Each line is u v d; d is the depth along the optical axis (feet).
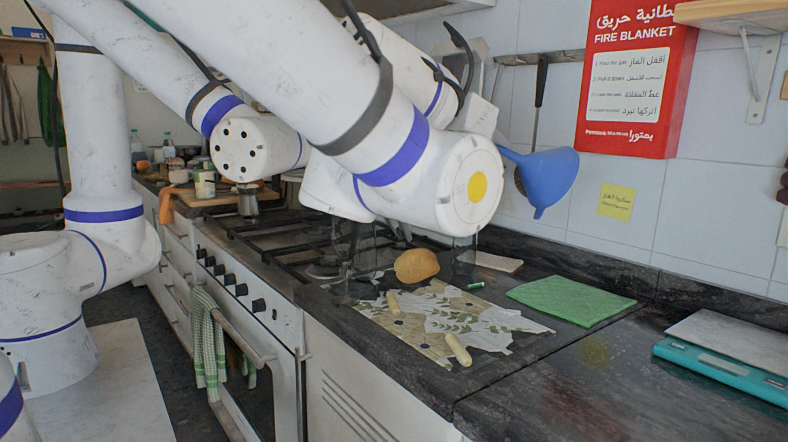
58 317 2.971
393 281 3.475
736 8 2.063
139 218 3.521
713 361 2.332
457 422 2.071
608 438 1.875
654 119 2.920
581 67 3.475
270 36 0.980
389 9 4.266
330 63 1.077
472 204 1.415
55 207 16.421
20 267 2.772
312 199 1.744
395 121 1.247
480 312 2.979
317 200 1.733
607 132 3.169
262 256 4.312
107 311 9.557
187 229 5.998
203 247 5.501
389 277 3.554
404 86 1.781
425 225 1.466
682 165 3.022
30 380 2.887
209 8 0.909
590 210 3.575
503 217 4.269
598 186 3.497
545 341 2.633
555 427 1.932
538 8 3.694
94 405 2.835
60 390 2.977
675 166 3.056
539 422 1.960
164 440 2.551
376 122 1.197
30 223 15.362
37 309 2.869
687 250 3.069
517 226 4.155
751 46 2.662
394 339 2.627
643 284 3.264
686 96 2.911
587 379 2.274
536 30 3.734
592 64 3.188
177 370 7.504
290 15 0.989
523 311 3.011
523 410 2.035
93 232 3.291
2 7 14.531
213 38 0.959
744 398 2.152
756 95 2.612
